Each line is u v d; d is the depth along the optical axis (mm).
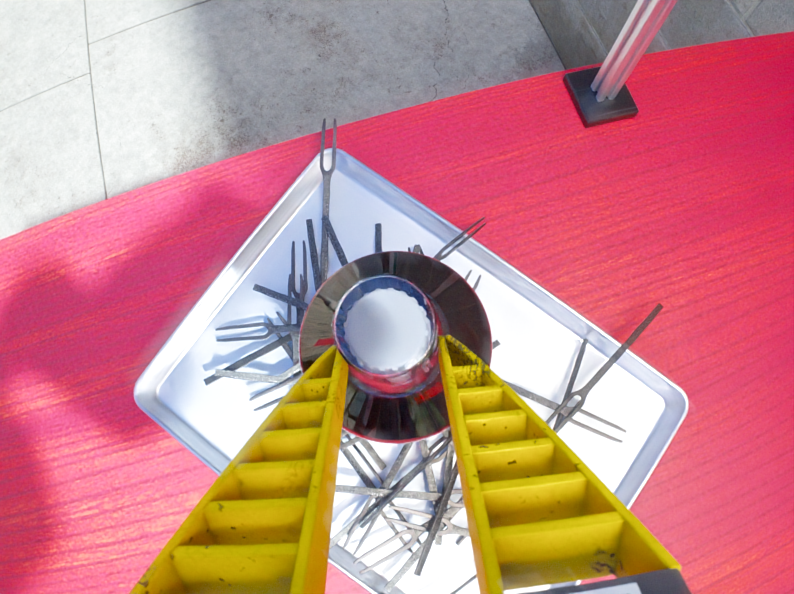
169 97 1383
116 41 1427
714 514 428
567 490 121
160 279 472
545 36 1423
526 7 1444
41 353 458
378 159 496
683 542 424
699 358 457
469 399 163
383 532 427
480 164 495
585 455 439
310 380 178
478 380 178
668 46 966
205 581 110
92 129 1366
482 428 149
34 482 433
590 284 471
